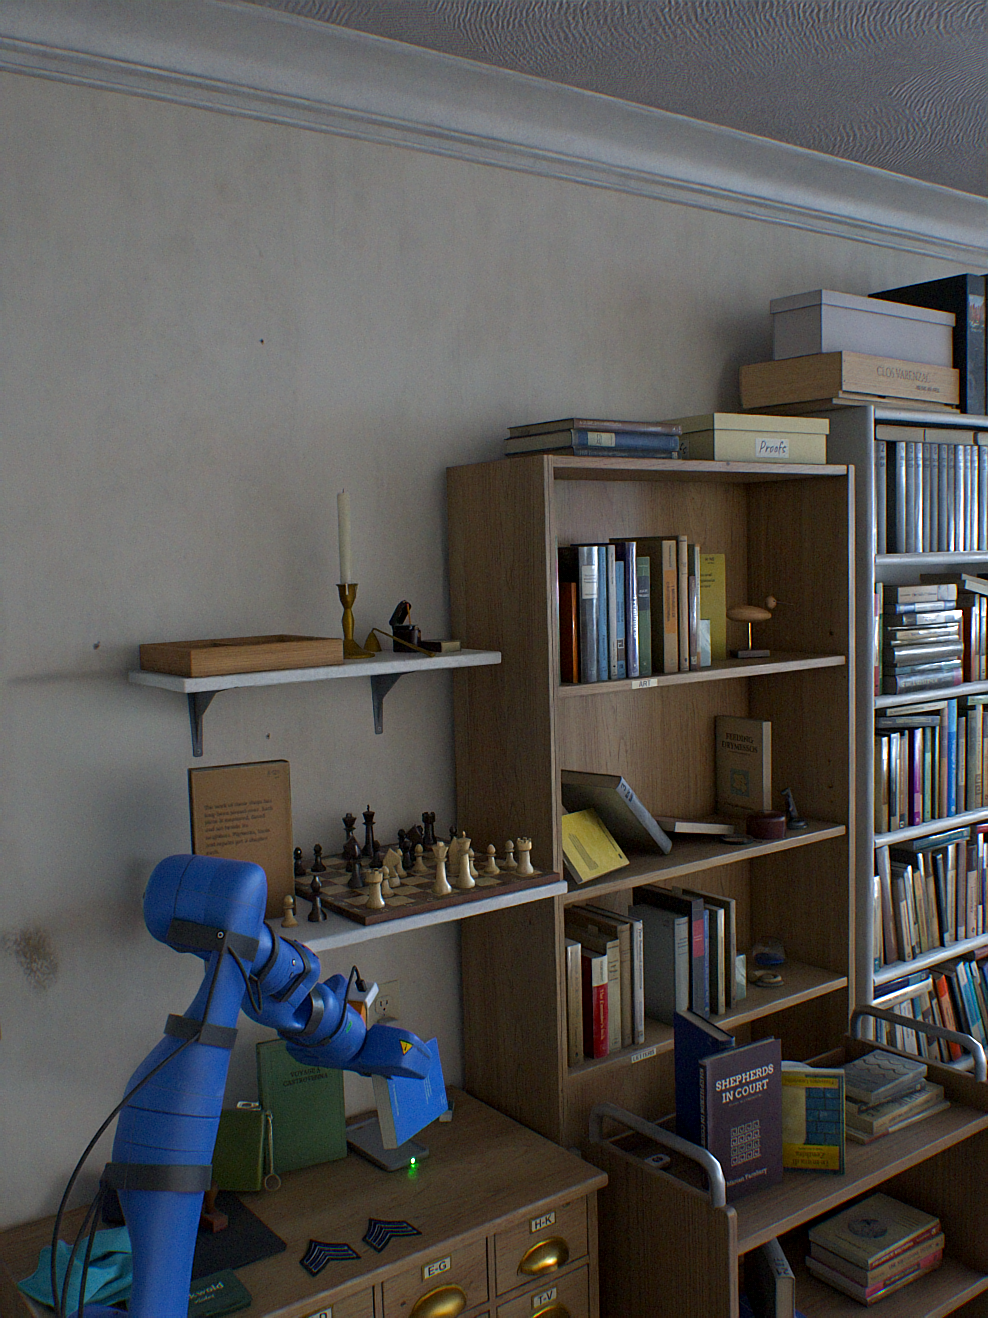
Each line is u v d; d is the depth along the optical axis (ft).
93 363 6.094
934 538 8.753
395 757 7.286
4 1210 6.061
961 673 8.930
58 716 6.092
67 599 6.086
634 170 8.033
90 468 6.117
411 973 7.440
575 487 7.849
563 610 6.946
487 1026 7.389
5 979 6.007
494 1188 6.289
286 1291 5.435
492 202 7.473
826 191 9.079
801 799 8.607
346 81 6.686
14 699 5.960
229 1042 3.839
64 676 6.099
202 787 5.747
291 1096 6.498
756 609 8.184
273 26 6.188
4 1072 6.027
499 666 7.012
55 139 5.918
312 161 6.741
